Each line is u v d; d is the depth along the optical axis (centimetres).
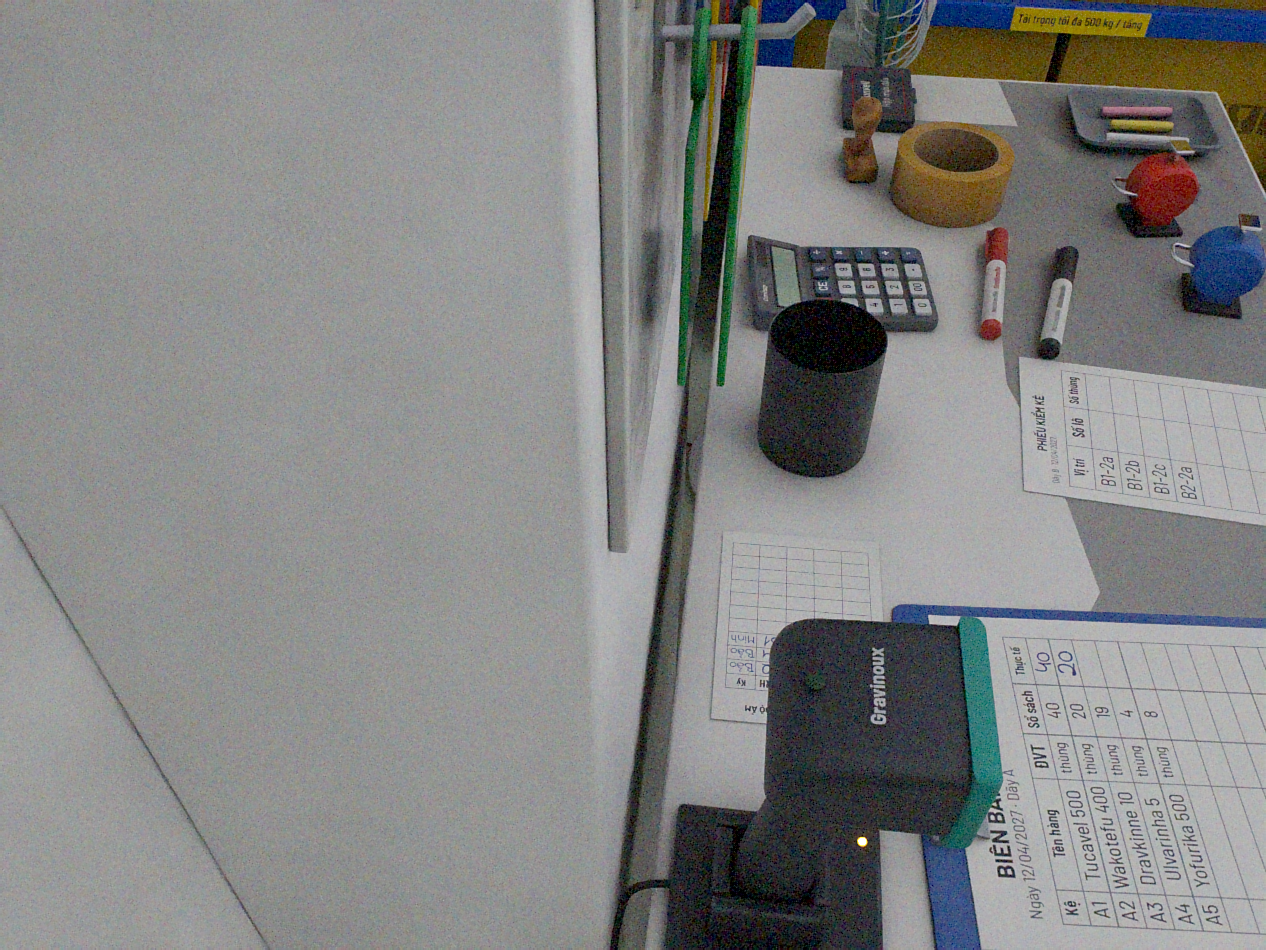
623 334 34.3
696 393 220.4
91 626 44.1
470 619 40.8
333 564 39.4
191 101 26.8
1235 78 179.9
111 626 44.0
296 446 35.2
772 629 71.2
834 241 100.5
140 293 31.4
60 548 40.6
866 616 72.0
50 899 44.7
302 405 33.8
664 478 74.4
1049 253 99.3
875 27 143.1
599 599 40.2
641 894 94.0
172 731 49.6
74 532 39.8
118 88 26.8
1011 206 104.4
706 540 76.5
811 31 182.7
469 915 60.5
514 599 39.6
